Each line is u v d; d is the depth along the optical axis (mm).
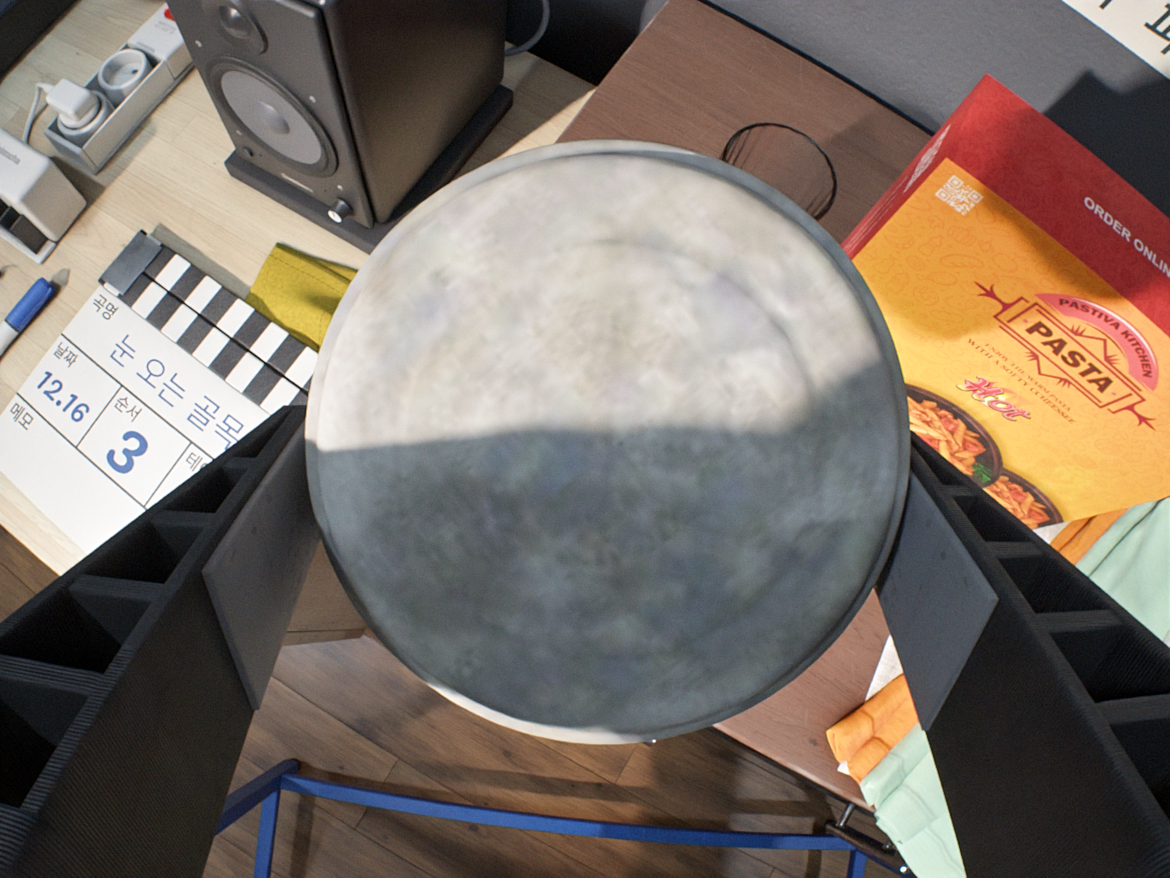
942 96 501
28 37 598
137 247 551
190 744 65
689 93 507
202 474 83
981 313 316
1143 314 251
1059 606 71
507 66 640
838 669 419
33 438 517
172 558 77
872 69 518
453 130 570
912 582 87
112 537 71
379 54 406
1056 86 433
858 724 397
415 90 474
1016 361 326
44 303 548
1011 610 66
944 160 260
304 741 1163
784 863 1181
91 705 51
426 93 490
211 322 548
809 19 510
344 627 968
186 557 69
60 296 551
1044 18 396
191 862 63
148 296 545
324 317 544
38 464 513
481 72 551
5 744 57
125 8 628
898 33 476
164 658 61
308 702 1179
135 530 72
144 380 536
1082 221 259
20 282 551
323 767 1156
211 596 71
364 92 417
